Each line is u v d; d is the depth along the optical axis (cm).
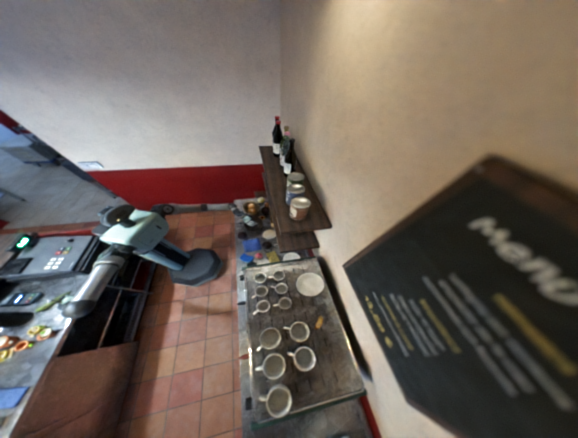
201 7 106.0
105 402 127.8
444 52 29.5
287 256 149.6
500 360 26.9
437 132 32.8
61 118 142.6
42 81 121.8
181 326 181.0
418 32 33.0
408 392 49.5
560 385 21.3
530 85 21.4
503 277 24.8
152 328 178.2
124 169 194.6
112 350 139.7
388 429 69.9
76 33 106.2
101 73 123.6
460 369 33.4
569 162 19.7
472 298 29.2
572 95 18.8
